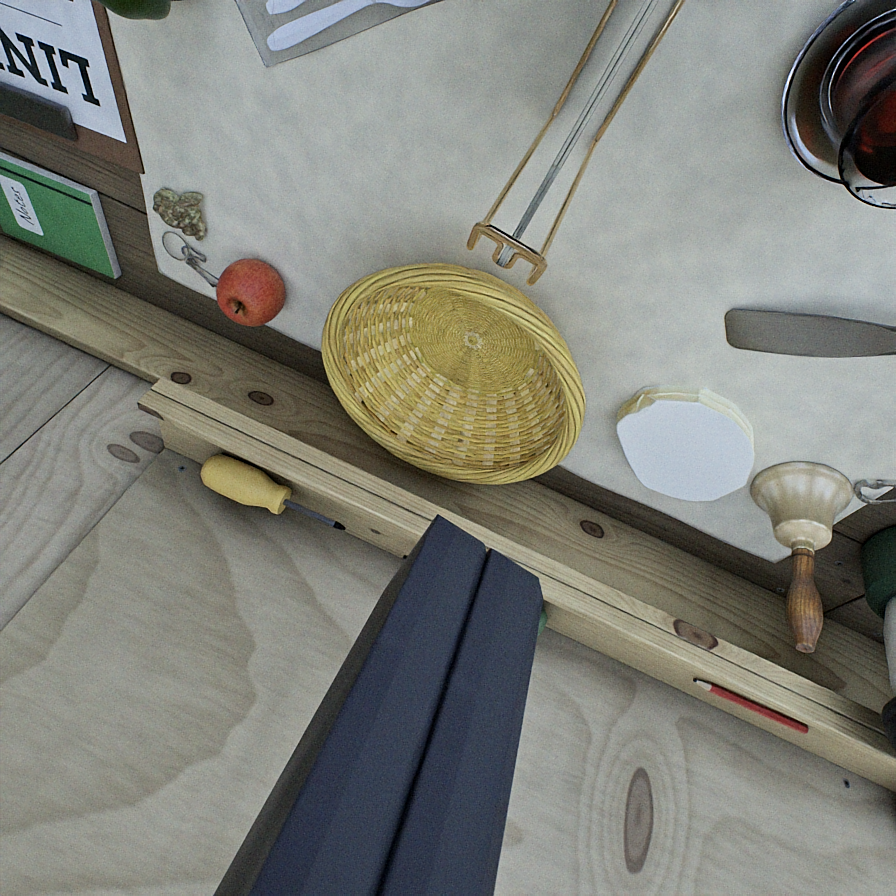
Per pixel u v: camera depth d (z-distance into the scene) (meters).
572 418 0.469
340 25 0.393
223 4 0.410
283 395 0.655
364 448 0.641
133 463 0.588
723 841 0.508
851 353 0.408
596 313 0.485
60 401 0.607
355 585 0.557
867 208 0.363
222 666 0.489
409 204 0.473
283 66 0.427
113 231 0.620
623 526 0.667
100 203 0.596
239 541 0.554
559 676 0.556
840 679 0.622
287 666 0.501
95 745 0.437
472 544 0.072
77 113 0.519
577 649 0.576
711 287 0.435
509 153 0.416
